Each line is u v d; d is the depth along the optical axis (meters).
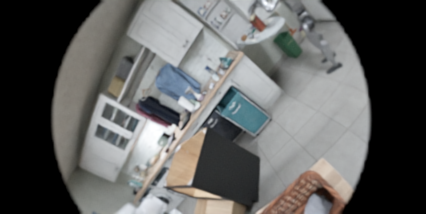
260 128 1.957
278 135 1.750
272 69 2.448
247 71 1.813
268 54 2.327
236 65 1.753
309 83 1.705
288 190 0.374
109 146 2.361
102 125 2.167
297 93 1.806
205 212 1.869
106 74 2.122
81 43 1.172
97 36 1.383
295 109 1.715
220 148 1.490
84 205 2.326
